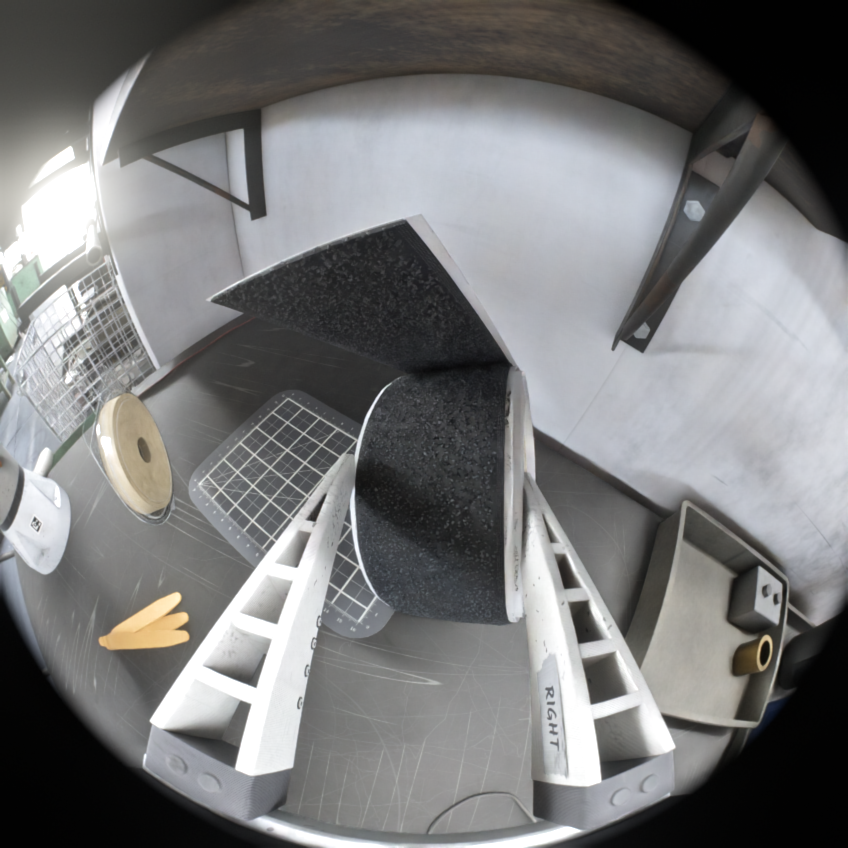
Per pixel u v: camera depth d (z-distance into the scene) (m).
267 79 0.123
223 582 0.207
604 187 0.164
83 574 0.158
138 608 0.165
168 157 0.257
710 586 0.220
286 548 0.067
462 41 0.077
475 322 0.090
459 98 0.167
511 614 0.096
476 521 0.088
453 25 0.058
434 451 0.099
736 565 0.220
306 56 0.091
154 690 0.119
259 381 0.357
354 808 0.093
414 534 0.095
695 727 0.111
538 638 0.062
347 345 0.105
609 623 0.053
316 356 0.394
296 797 0.090
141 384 0.334
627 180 0.149
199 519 0.238
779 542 0.186
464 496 0.091
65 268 0.224
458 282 0.067
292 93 0.197
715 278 0.148
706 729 0.102
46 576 0.127
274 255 0.452
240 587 0.208
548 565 0.069
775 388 0.147
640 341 0.220
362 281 0.062
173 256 0.390
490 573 0.087
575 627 0.063
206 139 0.290
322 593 0.071
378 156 0.246
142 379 1.079
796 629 0.132
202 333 0.537
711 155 0.090
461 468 0.094
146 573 0.189
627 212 0.166
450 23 0.056
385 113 0.206
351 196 0.298
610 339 0.241
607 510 0.288
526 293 0.265
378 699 0.167
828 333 0.082
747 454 0.193
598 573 0.244
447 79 0.156
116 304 1.326
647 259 0.179
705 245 0.069
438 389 0.117
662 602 0.179
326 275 0.058
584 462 0.341
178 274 0.420
